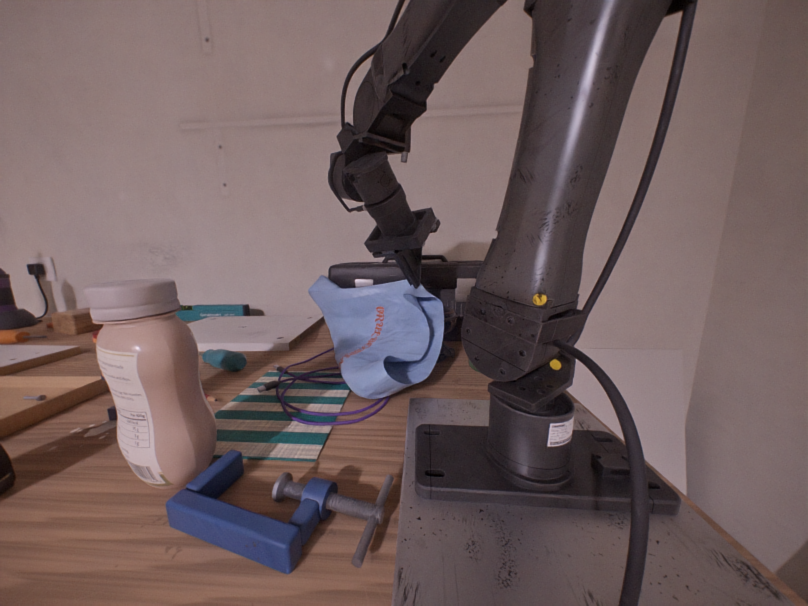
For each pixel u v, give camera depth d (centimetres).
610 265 18.8
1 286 76.3
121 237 88.4
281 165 80.8
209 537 17.8
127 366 18.6
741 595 13.7
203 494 20.3
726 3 66.5
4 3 78.1
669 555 15.6
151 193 85.1
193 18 75.4
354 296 50.0
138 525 19.5
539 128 16.0
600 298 81.2
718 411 76.8
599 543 16.3
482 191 78.2
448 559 15.5
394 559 17.1
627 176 74.8
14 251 92.0
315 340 62.3
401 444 27.5
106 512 20.5
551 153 15.6
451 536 16.8
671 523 17.4
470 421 28.4
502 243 18.7
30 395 37.9
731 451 73.6
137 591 15.6
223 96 78.5
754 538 68.7
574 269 18.1
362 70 74.7
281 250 85.4
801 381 60.2
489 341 20.5
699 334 81.1
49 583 16.1
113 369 19.0
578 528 17.2
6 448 27.8
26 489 22.7
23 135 84.6
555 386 20.5
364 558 17.1
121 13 76.4
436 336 43.0
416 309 45.6
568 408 20.5
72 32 78.2
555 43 14.7
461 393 37.4
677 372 81.8
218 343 55.7
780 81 63.5
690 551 15.8
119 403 20.3
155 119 81.0
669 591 13.9
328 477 23.5
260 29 74.7
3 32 79.6
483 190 78.1
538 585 14.3
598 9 13.1
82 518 20.1
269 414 32.7
